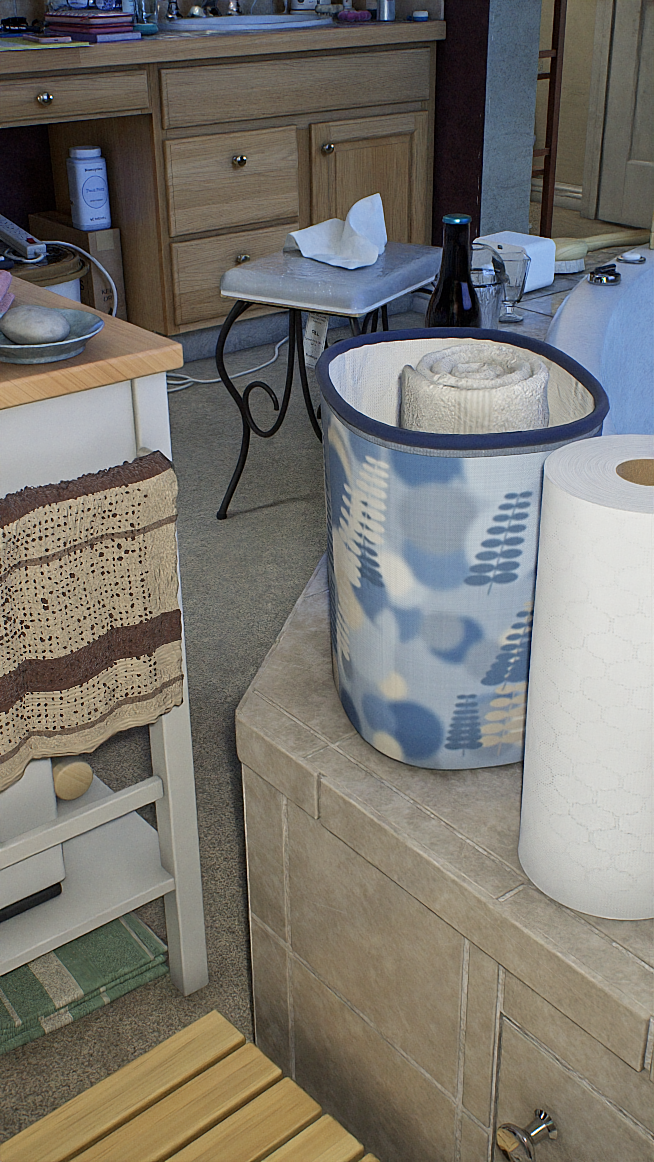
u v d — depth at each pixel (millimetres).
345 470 905
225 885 1591
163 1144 1034
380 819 913
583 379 937
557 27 3838
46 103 2906
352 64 3419
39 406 1064
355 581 934
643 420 2242
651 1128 776
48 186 3622
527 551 874
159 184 3206
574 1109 833
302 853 1022
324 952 1041
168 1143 1035
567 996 796
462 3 3480
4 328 1060
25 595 1039
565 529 729
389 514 872
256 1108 1064
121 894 1331
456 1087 941
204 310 3396
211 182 3275
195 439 2986
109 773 1805
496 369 891
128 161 3278
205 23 3561
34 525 1015
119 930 1479
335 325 3798
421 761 955
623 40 4763
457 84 3578
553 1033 827
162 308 3358
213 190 3287
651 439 792
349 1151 1026
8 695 1056
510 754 956
